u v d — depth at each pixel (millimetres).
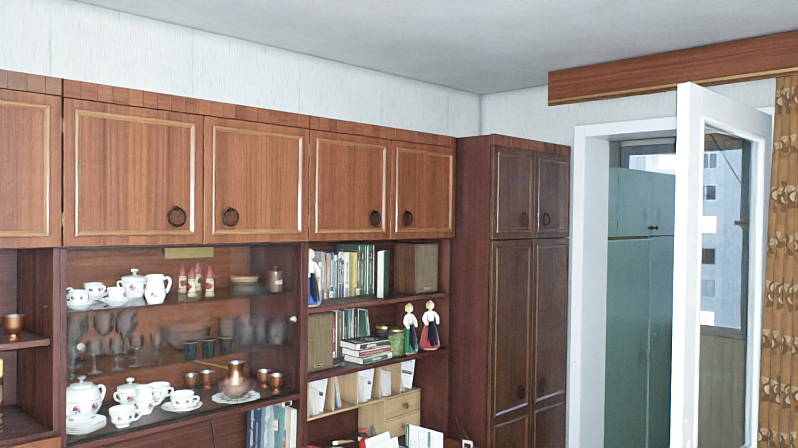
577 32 2591
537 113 3673
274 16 2430
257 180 2361
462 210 3140
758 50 2607
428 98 3617
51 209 1870
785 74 2540
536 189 3270
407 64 3175
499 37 2677
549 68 3223
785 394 2596
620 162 5295
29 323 2059
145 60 2470
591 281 3544
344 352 2885
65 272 1919
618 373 4260
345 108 3186
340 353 2945
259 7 2326
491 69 3260
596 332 3598
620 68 3020
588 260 3515
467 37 2683
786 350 2593
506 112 3824
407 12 2363
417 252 3091
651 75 2917
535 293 3285
